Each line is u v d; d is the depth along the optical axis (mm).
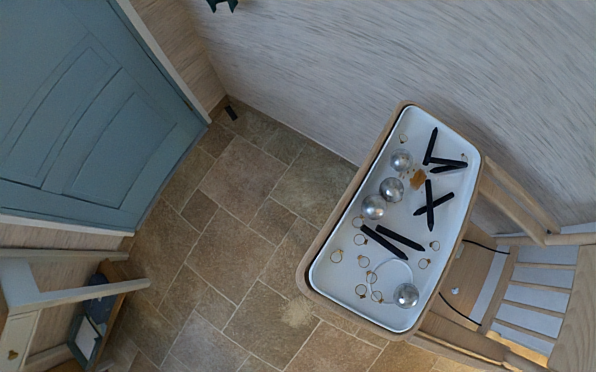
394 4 304
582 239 232
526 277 469
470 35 266
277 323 932
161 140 955
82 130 487
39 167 359
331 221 316
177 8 562
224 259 1014
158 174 1041
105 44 404
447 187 351
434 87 431
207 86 1032
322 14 415
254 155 1177
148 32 523
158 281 953
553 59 180
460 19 252
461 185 353
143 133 810
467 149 374
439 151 371
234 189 1119
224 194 1110
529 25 172
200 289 961
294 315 947
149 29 524
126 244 974
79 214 596
